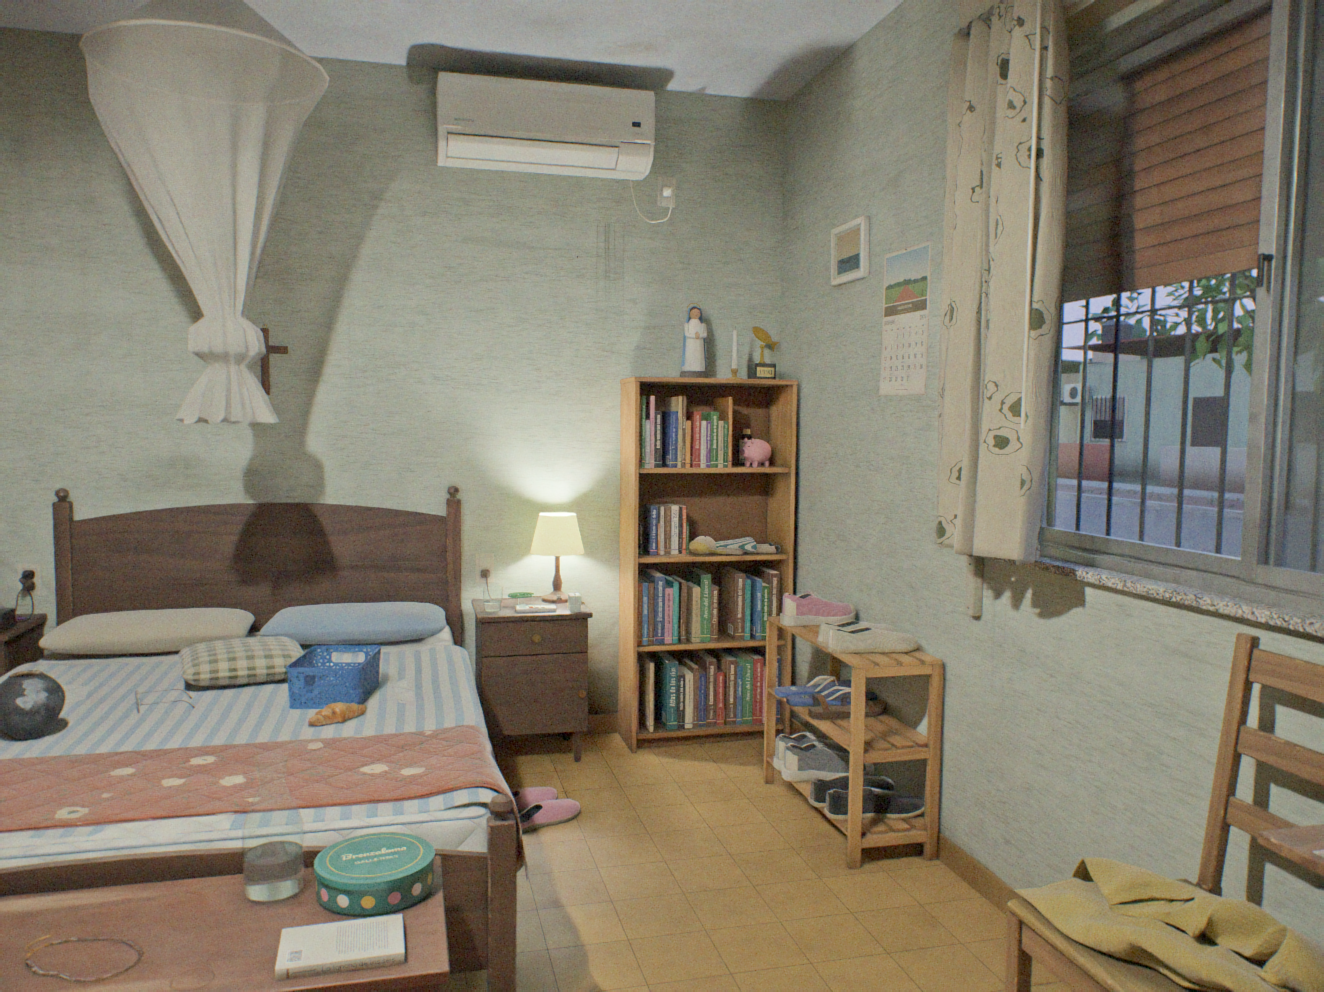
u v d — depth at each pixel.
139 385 3.504
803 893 2.658
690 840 2.989
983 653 2.655
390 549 3.710
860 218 3.286
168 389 3.527
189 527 3.534
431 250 3.709
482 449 3.813
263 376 3.589
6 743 2.323
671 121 3.891
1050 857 2.385
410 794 2.006
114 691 2.775
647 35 3.339
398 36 3.368
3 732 2.403
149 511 3.498
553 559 3.914
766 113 3.983
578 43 3.415
